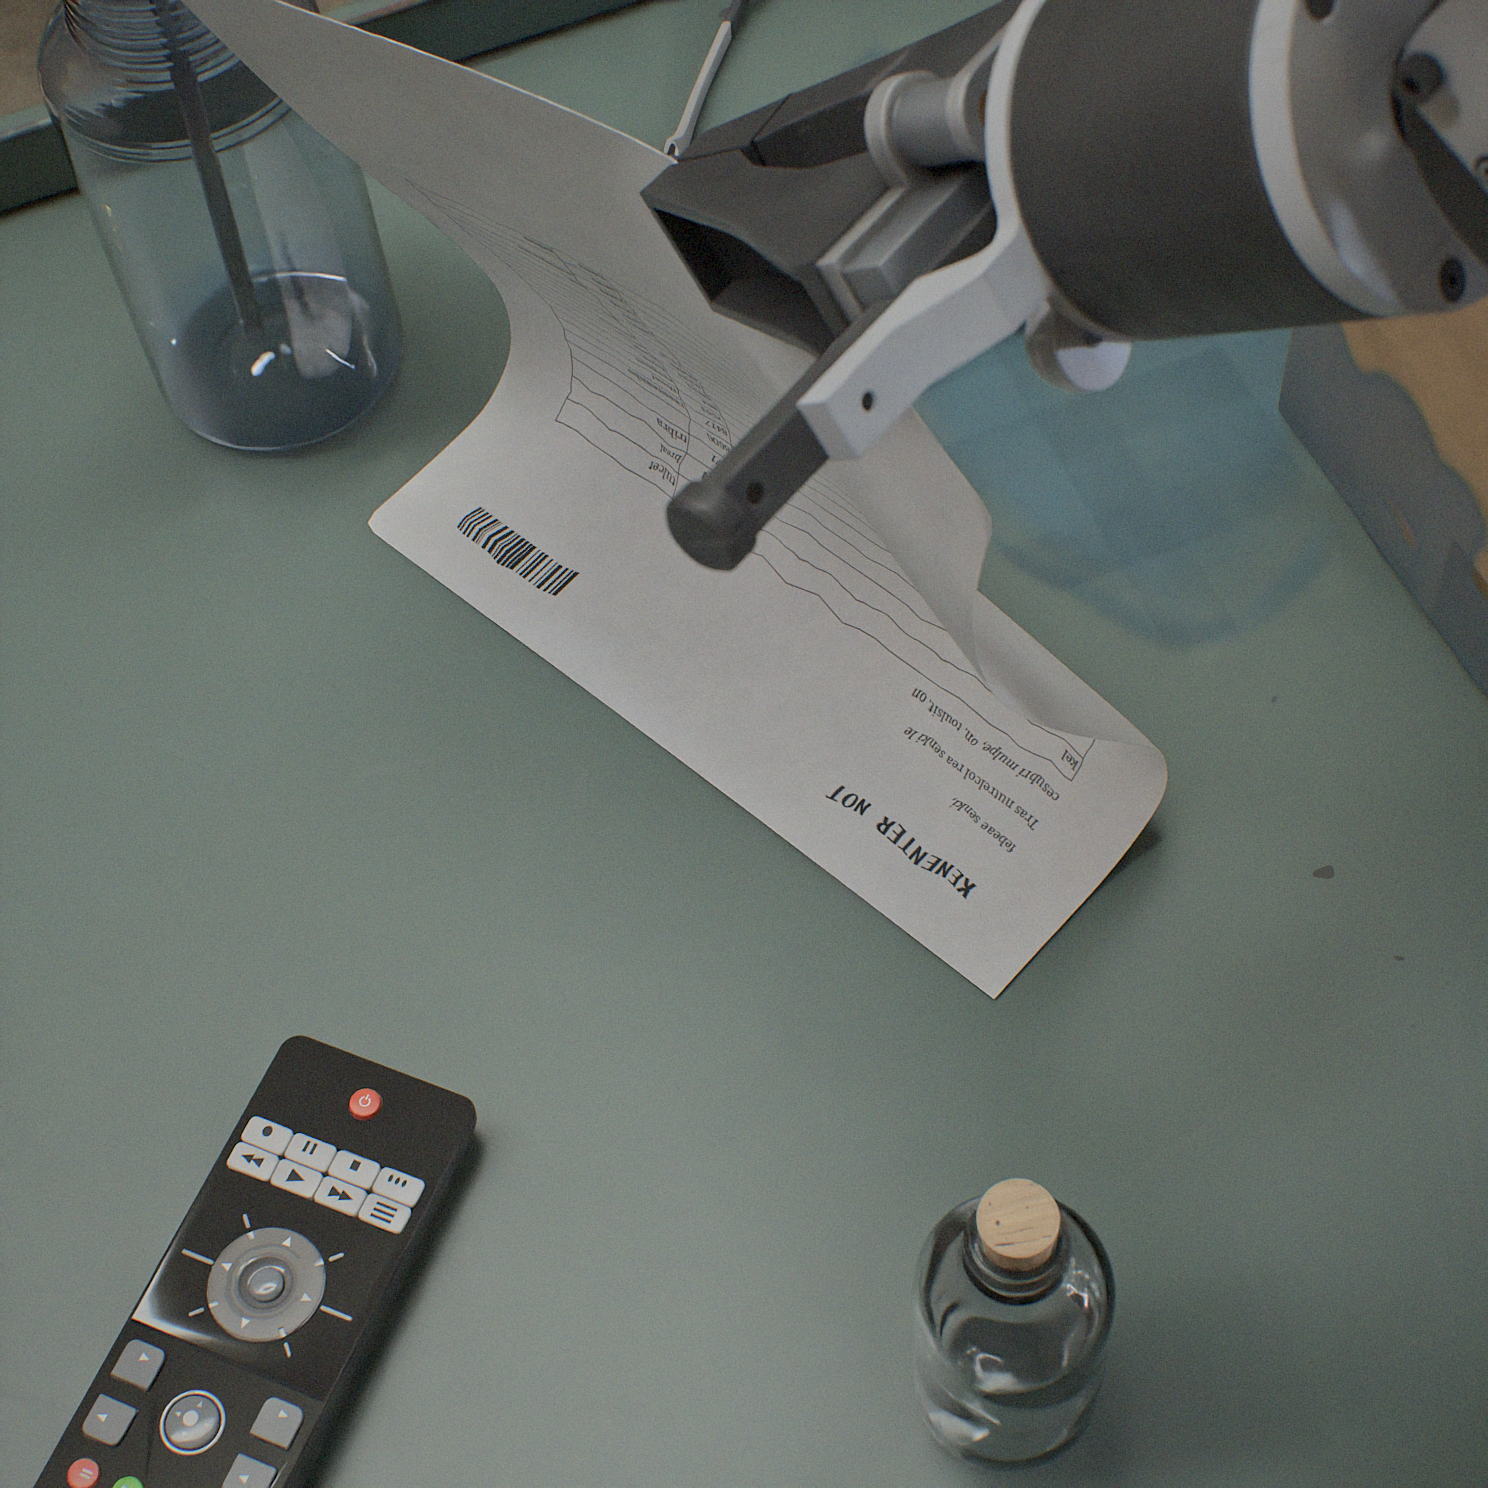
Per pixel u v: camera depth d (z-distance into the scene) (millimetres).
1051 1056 613
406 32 773
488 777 662
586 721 668
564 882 645
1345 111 339
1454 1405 565
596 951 635
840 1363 579
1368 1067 606
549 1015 627
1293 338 674
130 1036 631
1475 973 617
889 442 463
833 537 664
